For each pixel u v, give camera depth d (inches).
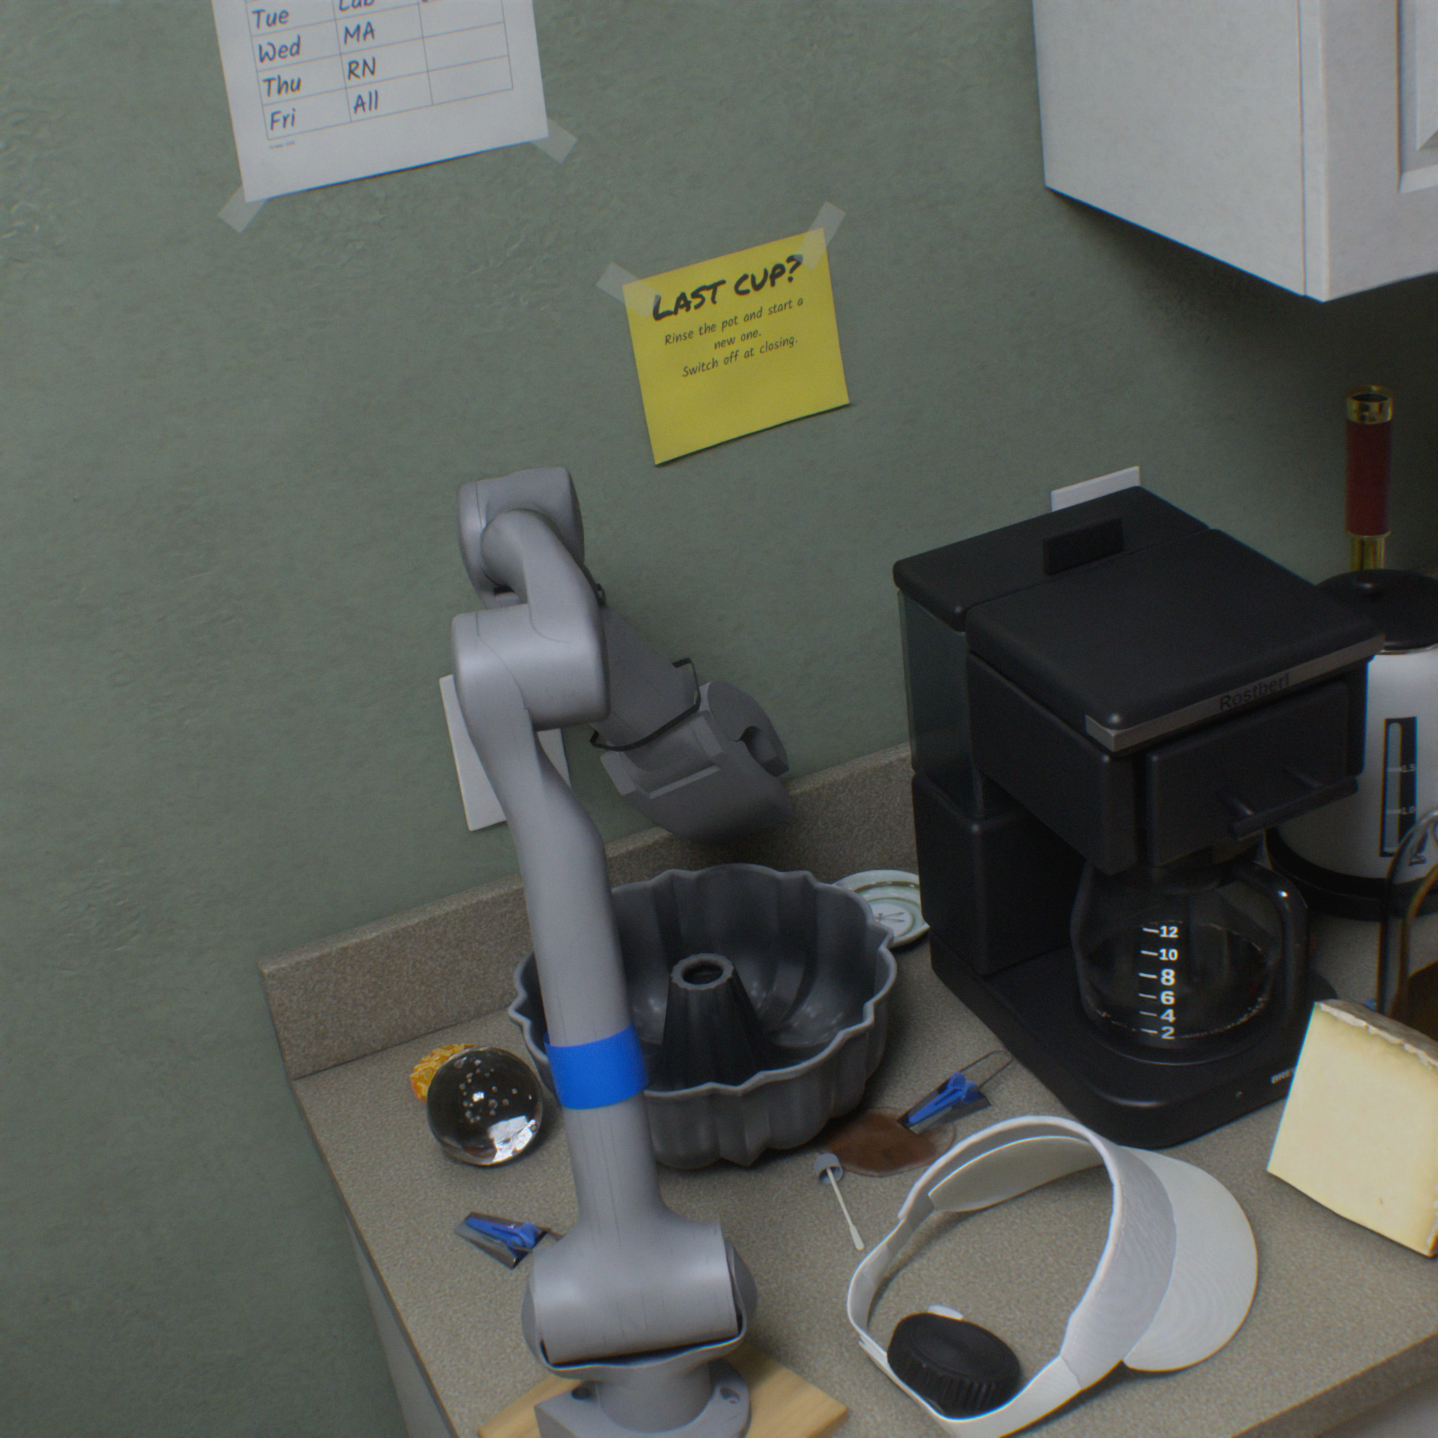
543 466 58.47
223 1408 67.64
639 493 59.96
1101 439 65.39
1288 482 69.07
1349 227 49.85
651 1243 45.94
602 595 54.92
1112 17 54.82
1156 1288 48.02
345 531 56.98
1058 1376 47.25
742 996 58.48
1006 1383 47.97
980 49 58.32
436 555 58.32
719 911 62.99
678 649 62.56
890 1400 49.42
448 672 59.93
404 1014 63.09
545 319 56.71
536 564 44.52
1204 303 64.82
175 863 59.00
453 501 57.85
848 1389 49.90
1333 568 71.41
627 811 64.18
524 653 43.19
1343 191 49.35
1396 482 70.99
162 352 52.99
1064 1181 55.05
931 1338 48.85
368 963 61.87
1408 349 68.83
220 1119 63.03
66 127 49.72
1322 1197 52.27
